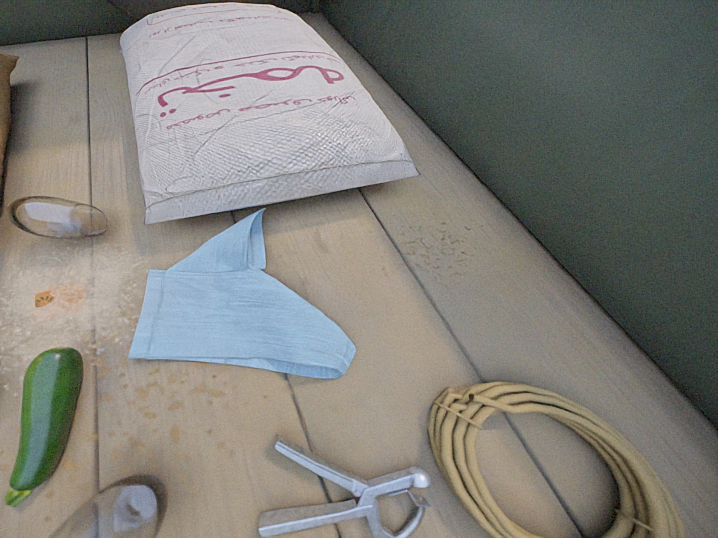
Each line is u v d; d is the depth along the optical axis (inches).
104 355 12.32
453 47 15.56
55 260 14.68
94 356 12.48
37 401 9.83
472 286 13.81
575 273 13.58
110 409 11.30
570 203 12.72
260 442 10.72
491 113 14.80
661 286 10.74
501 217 15.86
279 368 11.89
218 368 12.03
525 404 9.99
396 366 12.03
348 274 14.18
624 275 11.73
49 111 20.91
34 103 21.41
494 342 12.49
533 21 11.65
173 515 9.70
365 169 13.84
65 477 10.24
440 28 15.91
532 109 12.86
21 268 14.46
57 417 10.09
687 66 8.42
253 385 11.70
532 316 13.06
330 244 15.05
